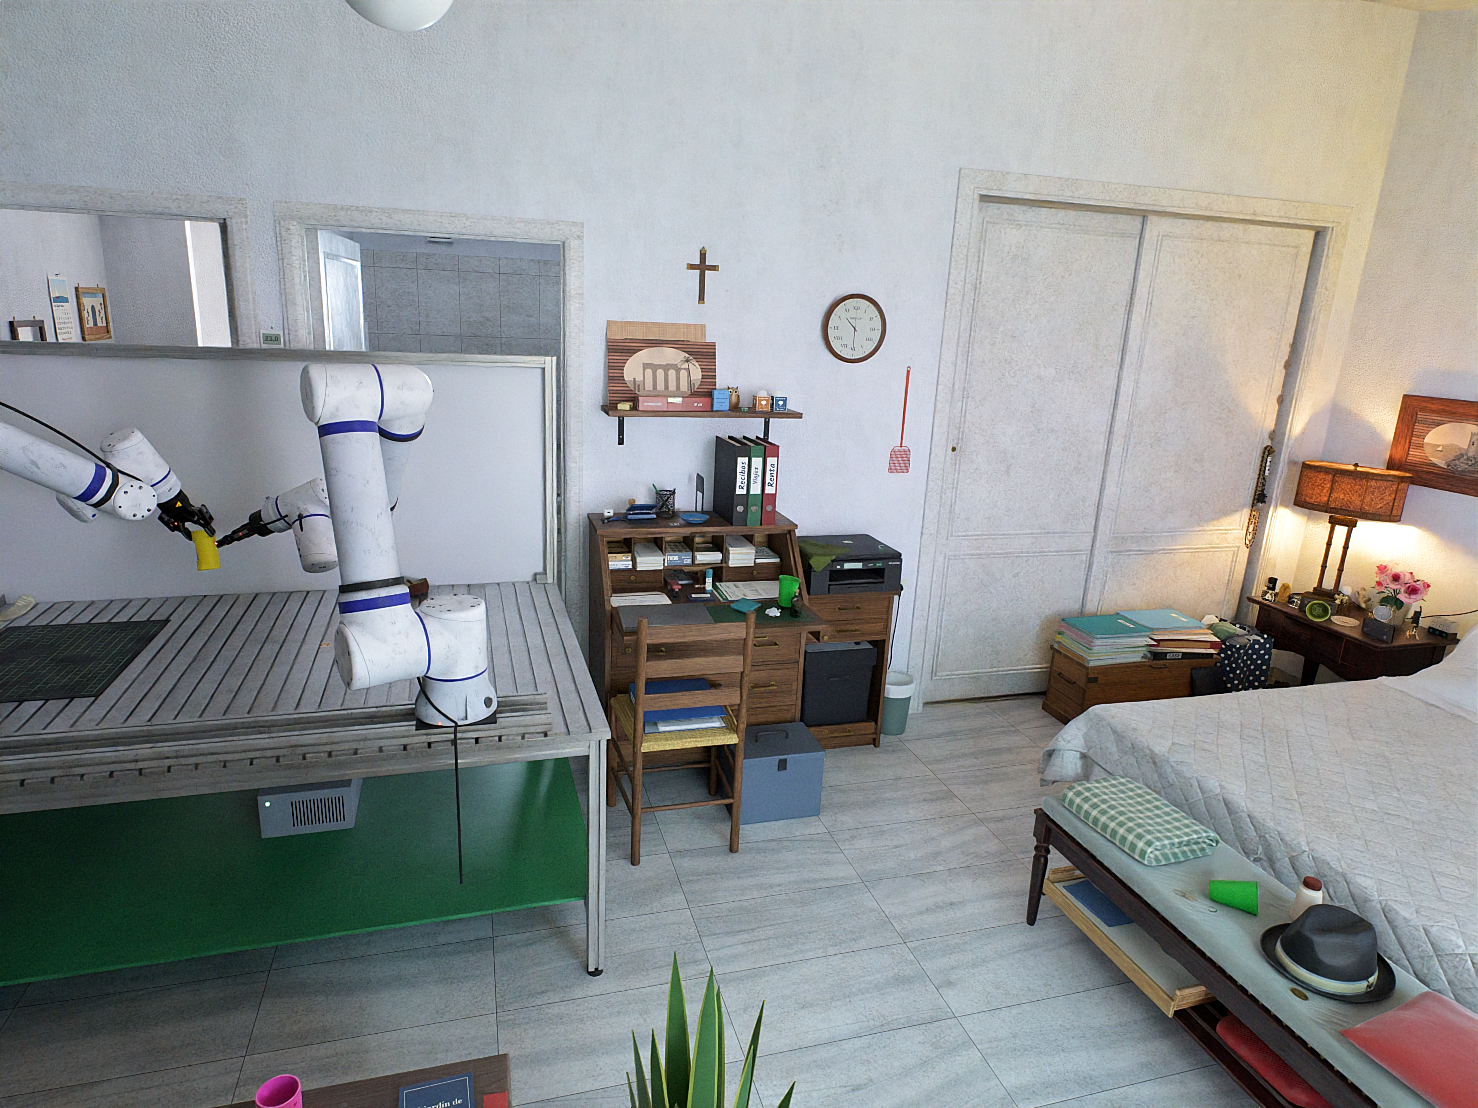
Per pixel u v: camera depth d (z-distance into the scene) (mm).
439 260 5511
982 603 4274
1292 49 3872
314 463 3104
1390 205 4154
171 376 2908
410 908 2365
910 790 3530
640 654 2737
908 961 2587
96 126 2778
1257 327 4248
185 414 2948
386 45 2935
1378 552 4261
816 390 3677
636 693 2789
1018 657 4421
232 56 2827
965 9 3432
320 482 2439
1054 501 4233
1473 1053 1644
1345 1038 1788
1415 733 3006
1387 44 3998
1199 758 2752
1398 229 4122
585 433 3458
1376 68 4016
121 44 2741
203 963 2455
